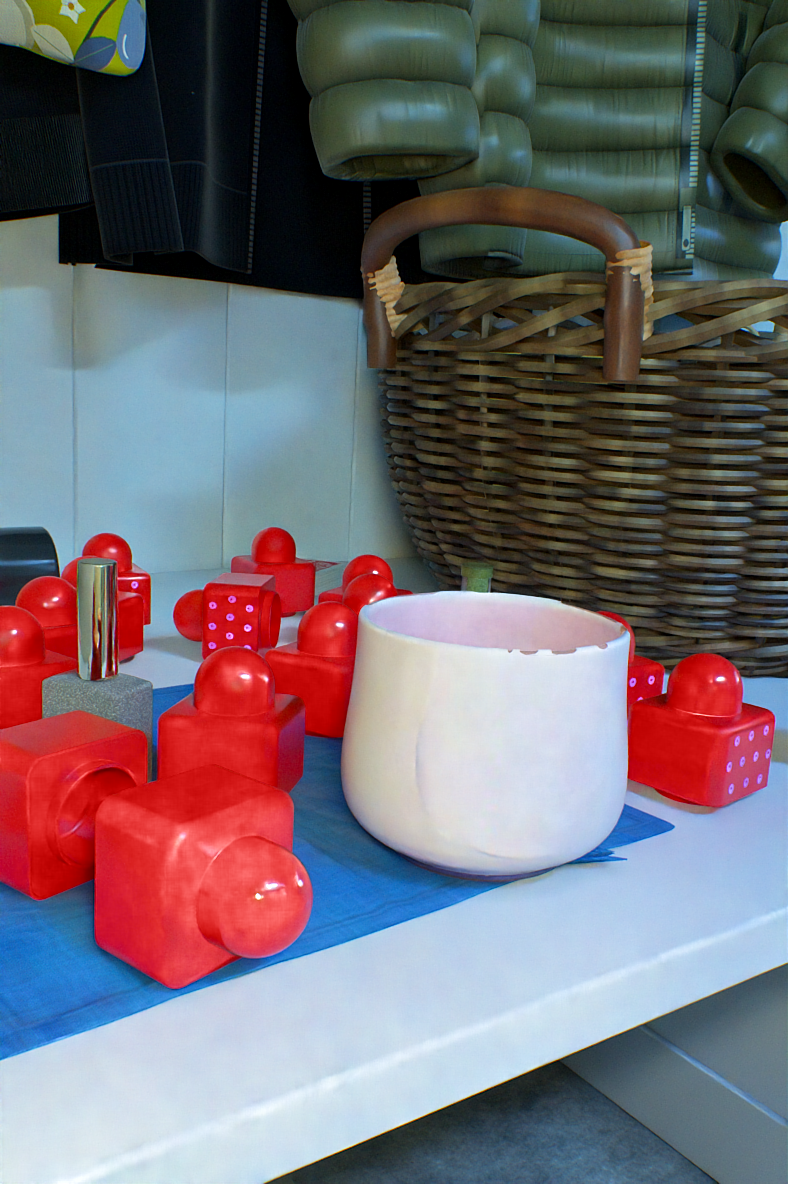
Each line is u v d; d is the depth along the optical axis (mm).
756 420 577
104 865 304
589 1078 1049
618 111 921
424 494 721
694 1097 942
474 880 373
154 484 889
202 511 918
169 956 292
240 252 844
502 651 341
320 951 326
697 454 582
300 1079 266
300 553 981
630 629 532
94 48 685
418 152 714
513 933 342
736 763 445
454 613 431
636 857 403
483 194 580
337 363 965
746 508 591
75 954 315
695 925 354
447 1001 303
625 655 370
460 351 653
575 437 607
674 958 337
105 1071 265
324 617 505
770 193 1079
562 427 617
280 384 937
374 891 362
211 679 411
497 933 342
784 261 1281
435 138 715
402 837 360
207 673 413
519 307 618
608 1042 1024
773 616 642
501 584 692
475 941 336
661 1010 338
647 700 468
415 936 337
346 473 992
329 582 867
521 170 802
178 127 744
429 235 827
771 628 634
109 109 715
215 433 911
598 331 580
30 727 359
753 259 1127
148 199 728
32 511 837
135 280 847
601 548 623
